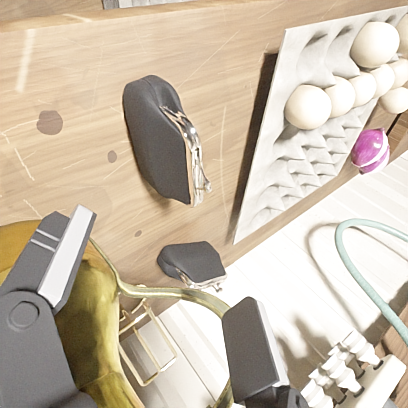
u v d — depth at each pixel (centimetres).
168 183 21.9
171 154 19.1
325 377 37.6
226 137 30.2
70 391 5.2
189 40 20.4
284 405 9.2
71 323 16.3
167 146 18.8
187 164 18.9
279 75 26.1
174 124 17.4
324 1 26.9
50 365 5.3
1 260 16.9
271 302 54.0
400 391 41.0
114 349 18.0
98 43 16.7
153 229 32.0
